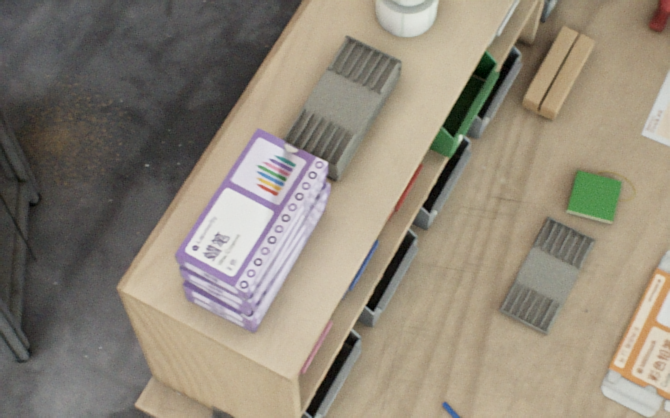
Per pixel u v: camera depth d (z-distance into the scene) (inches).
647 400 82.84
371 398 82.91
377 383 83.30
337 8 75.85
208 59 127.99
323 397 82.75
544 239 87.12
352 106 71.57
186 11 130.15
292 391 68.82
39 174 123.03
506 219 87.82
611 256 86.79
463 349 84.21
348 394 83.01
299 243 68.03
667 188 88.76
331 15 75.66
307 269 69.44
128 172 123.14
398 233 78.83
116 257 119.74
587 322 84.96
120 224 121.04
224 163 71.89
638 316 84.97
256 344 67.79
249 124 72.85
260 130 66.51
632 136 90.31
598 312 85.23
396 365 83.78
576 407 82.72
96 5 130.39
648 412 82.54
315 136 70.84
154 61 127.88
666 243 87.16
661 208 88.17
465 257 86.73
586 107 91.19
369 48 72.90
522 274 86.14
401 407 82.69
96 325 117.16
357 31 75.24
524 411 82.61
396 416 82.46
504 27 84.55
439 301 85.50
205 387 78.17
